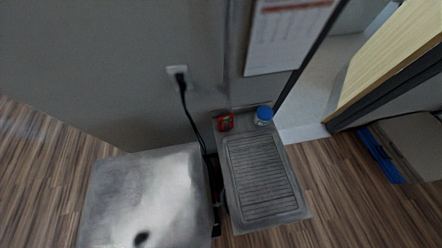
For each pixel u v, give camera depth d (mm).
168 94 568
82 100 512
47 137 1619
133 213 434
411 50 887
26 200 1335
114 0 294
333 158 1494
